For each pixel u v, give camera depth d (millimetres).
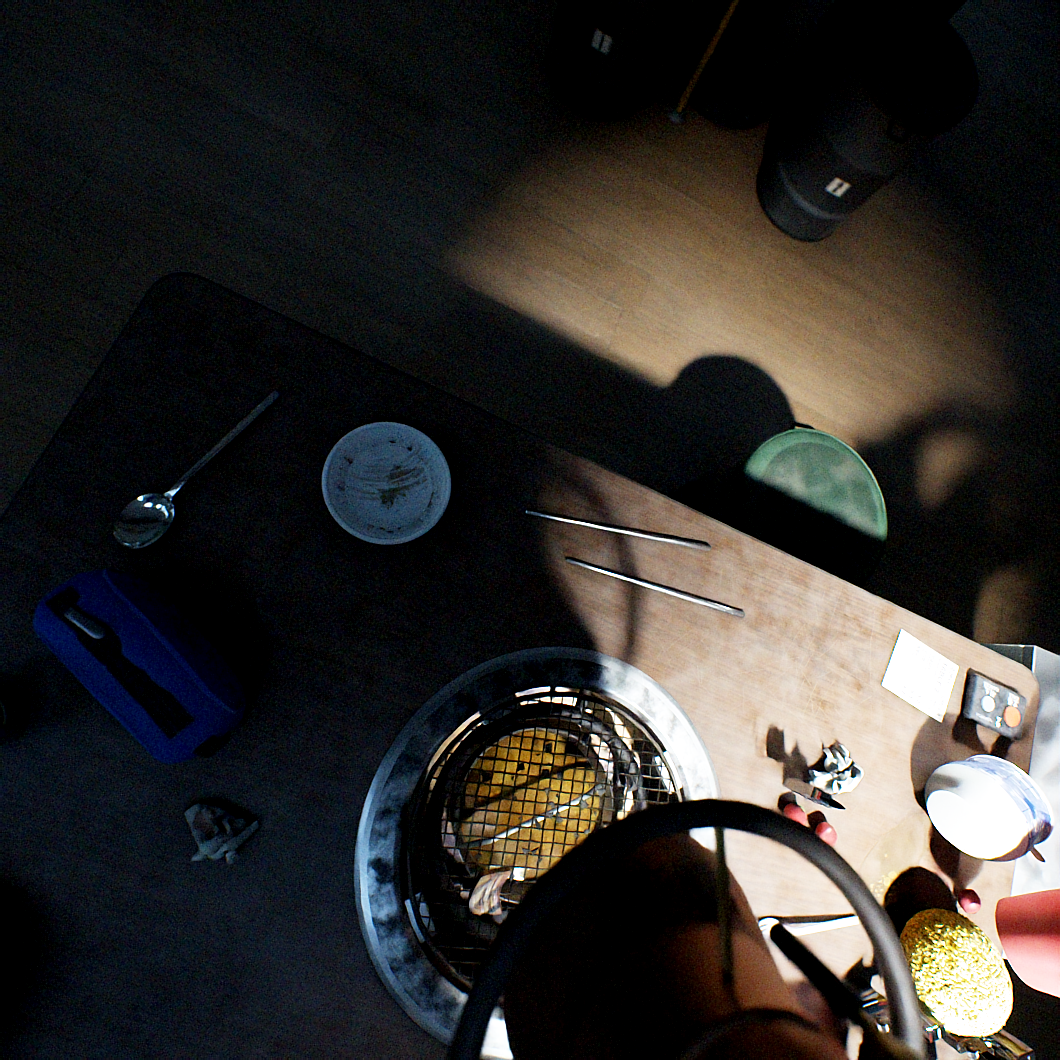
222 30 1344
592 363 1449
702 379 1524
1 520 478
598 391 1441
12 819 448
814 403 1605
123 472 506
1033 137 2035
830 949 601
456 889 520
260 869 484
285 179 1324
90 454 502
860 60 1269
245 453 534
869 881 625
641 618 607
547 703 621
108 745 472
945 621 1599
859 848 628
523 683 562
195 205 1264
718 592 634
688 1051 223
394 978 494
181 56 1309
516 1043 309
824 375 1629
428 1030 495
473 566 571
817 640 656
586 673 579
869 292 1722
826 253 1704
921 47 1274
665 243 1564
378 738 524
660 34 1368
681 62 1666
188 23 1326
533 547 589
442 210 1413
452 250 1402
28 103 1211
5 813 448
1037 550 1727
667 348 1512
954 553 1645
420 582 555
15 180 1180
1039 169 2016
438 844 567
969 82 1303
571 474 613
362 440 534
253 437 538
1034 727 716
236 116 1319
